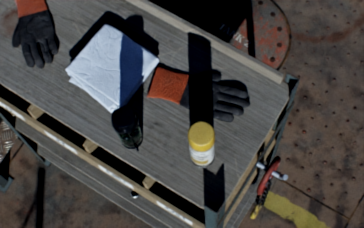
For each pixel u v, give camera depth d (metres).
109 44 1.820
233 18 3.310
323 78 3.188
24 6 1.901
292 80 1.762
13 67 1.850
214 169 1.726
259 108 1.776
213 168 1.727
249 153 1.736
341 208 2.972
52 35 1.867
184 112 1.782
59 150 2.579
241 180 2.141
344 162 3.043
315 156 3.060
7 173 3.098
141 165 1.738
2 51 1.869
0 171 3.103
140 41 1.858
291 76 1.744
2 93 2.281
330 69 3.202
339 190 3.000
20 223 3.014
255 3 3.333
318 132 3.098
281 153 3.072
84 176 2.911
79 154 2.163
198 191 1.708
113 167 2.174
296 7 3.323
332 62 3.215
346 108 3.131
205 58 1.832
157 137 1.762
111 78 1.787
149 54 1.803
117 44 1.819
